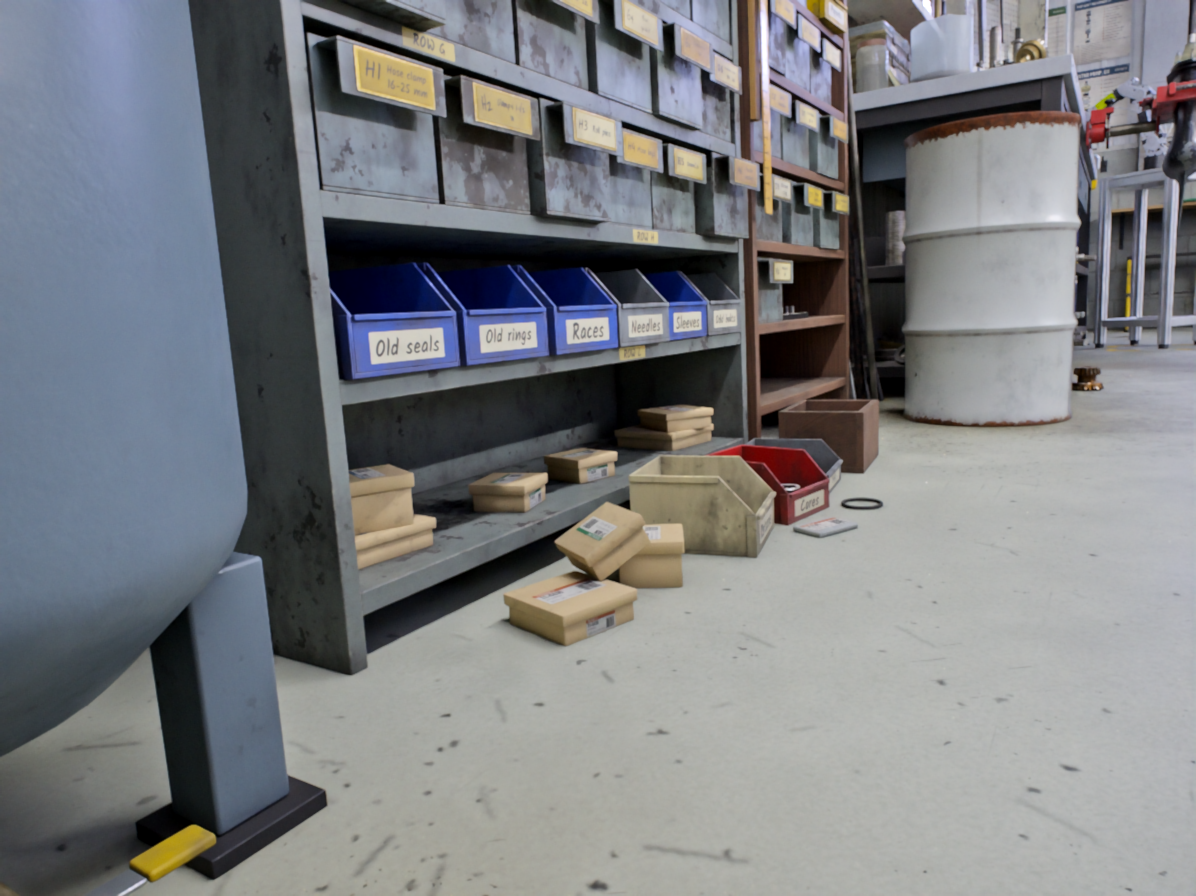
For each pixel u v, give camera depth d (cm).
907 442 173.2
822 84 178.2
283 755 51.5
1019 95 219.0
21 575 30.8
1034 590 83.9
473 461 124.9
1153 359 331.7
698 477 100.5
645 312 111.8
